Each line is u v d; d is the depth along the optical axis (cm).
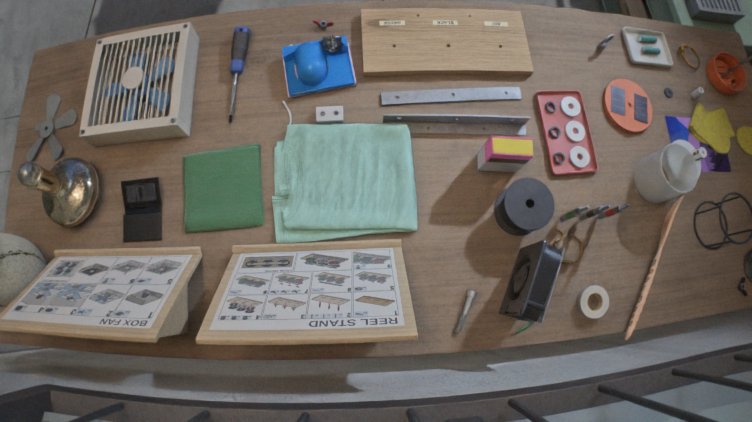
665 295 77.3
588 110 84.4
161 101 81.3
